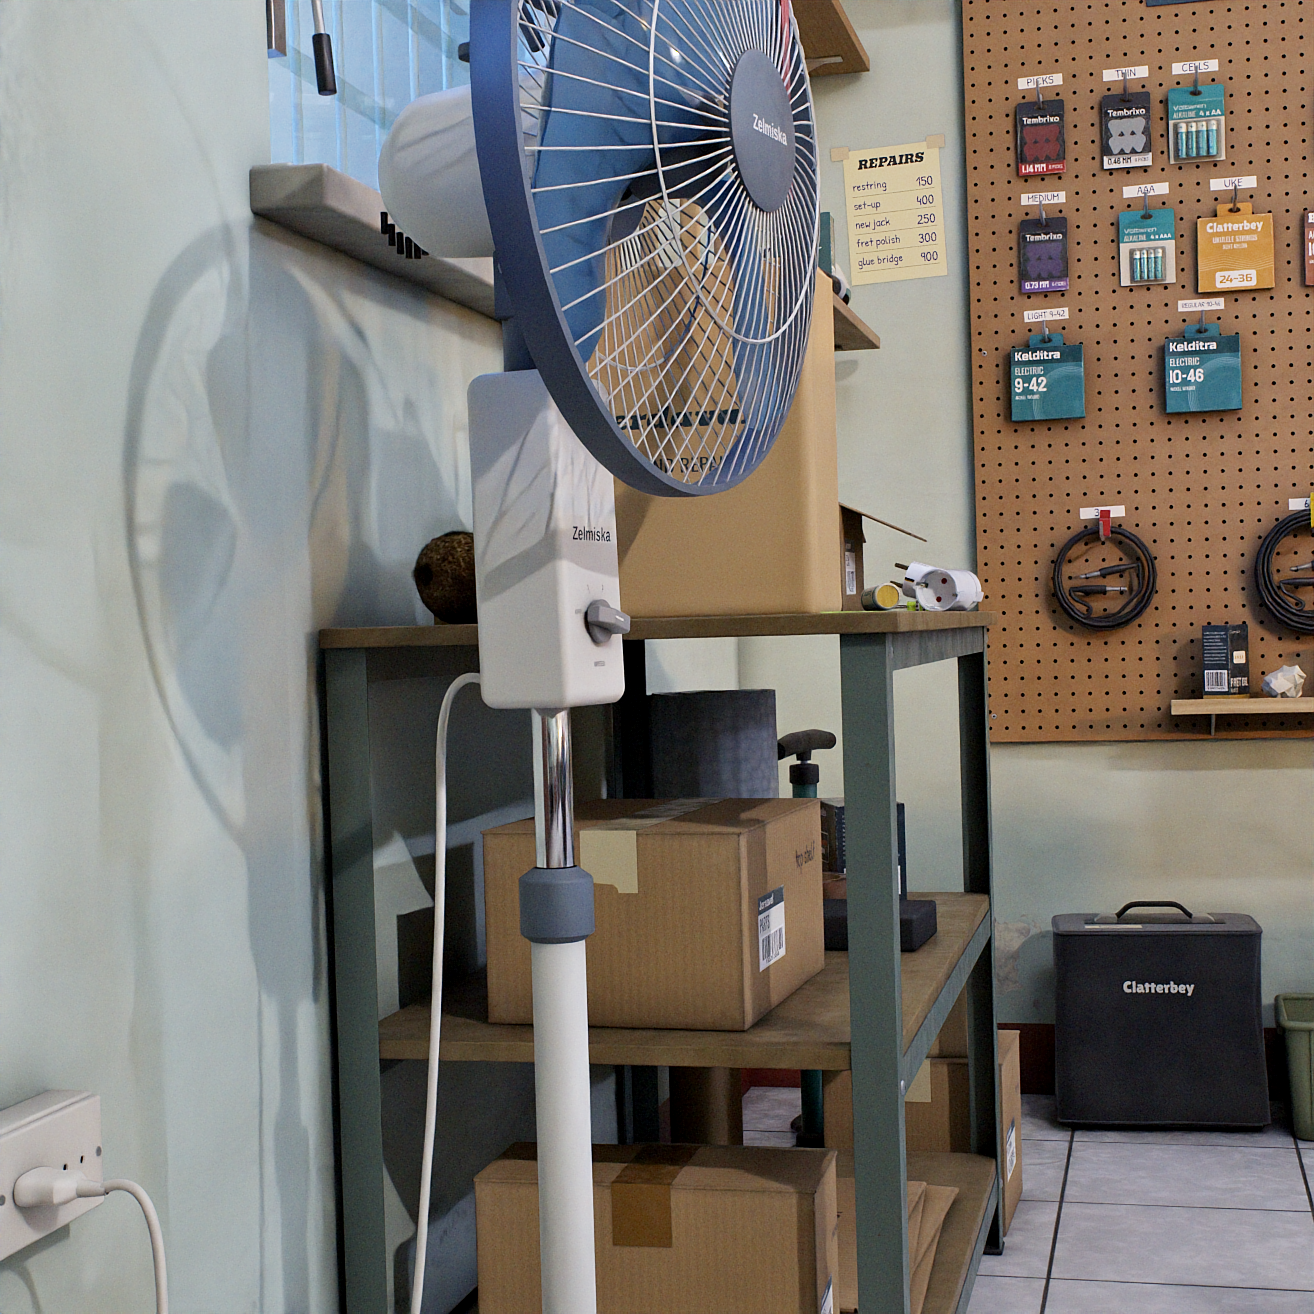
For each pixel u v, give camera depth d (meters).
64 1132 1.176
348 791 1.621
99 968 1.289
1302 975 3.056
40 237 1.242
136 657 1.345
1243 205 3.017
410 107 1.286
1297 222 3.010
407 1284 1.791
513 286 1.087
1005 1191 2.433
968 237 3.128
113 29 1.336
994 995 2.366
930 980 1.815
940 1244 2.054
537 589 1.252
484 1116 2.001
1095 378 3.087
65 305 1.269
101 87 1.319
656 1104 2.496
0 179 1.200
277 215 1.549
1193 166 3.044
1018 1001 3.160
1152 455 3.069
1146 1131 2.908
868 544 3.200
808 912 1.830
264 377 1.549
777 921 1.711
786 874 1.753
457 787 1.949
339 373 1.692
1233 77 3.027
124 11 1.351
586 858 1.643
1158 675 3.075
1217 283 3.026
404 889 1.807
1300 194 3.008
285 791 1.568
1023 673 3.124
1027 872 3.152
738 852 1.606
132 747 1.337
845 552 2.163
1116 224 3.074
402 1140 1.787
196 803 1.423
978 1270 2.311
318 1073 1.615
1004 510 3.125
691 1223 1.608
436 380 1.920
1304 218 2.994
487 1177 1.650
